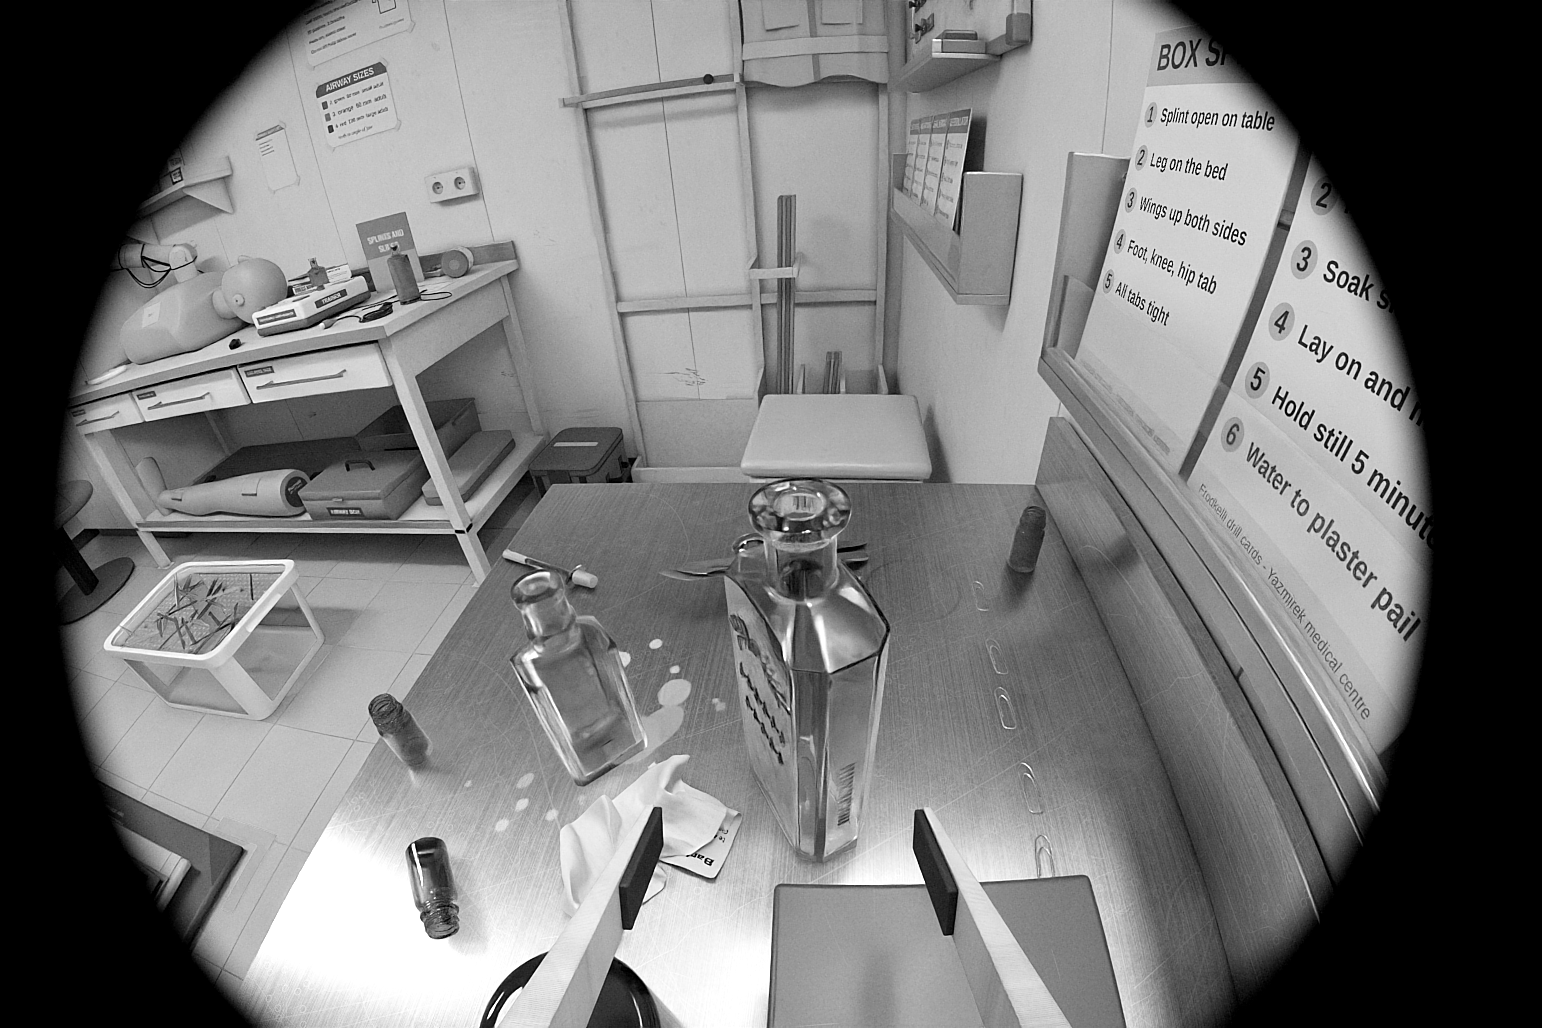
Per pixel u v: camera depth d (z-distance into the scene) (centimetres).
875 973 15.4
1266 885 18.5
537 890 26.5
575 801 30.5
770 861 27.2
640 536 50.4
